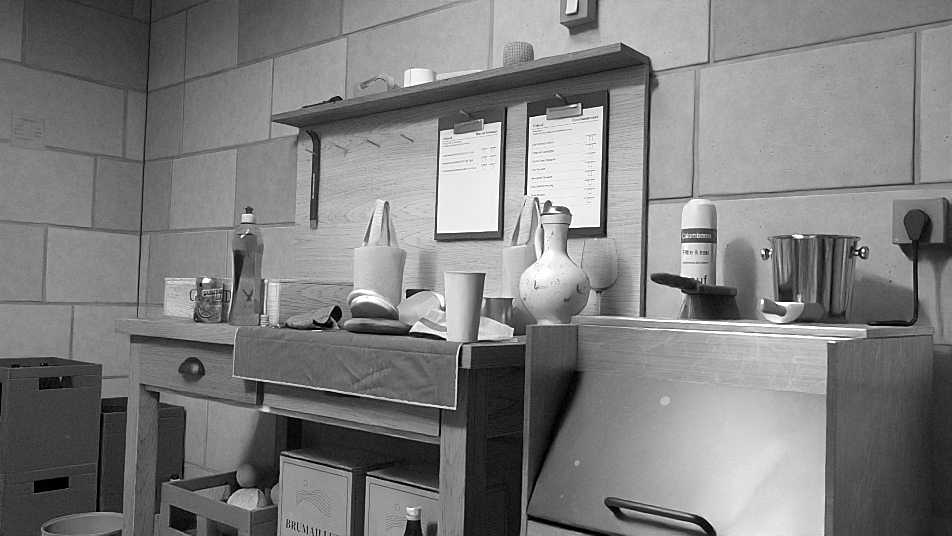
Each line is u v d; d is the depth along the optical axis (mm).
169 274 3139
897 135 1491
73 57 3089
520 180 2022
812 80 1596
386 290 2020
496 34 2126
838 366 962
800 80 1611
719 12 1727
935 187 1451
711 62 1738
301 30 2668
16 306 2935
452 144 2159
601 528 1145
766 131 1650
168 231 3166
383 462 1826
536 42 2040
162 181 3204
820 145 1580
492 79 1977
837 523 960
